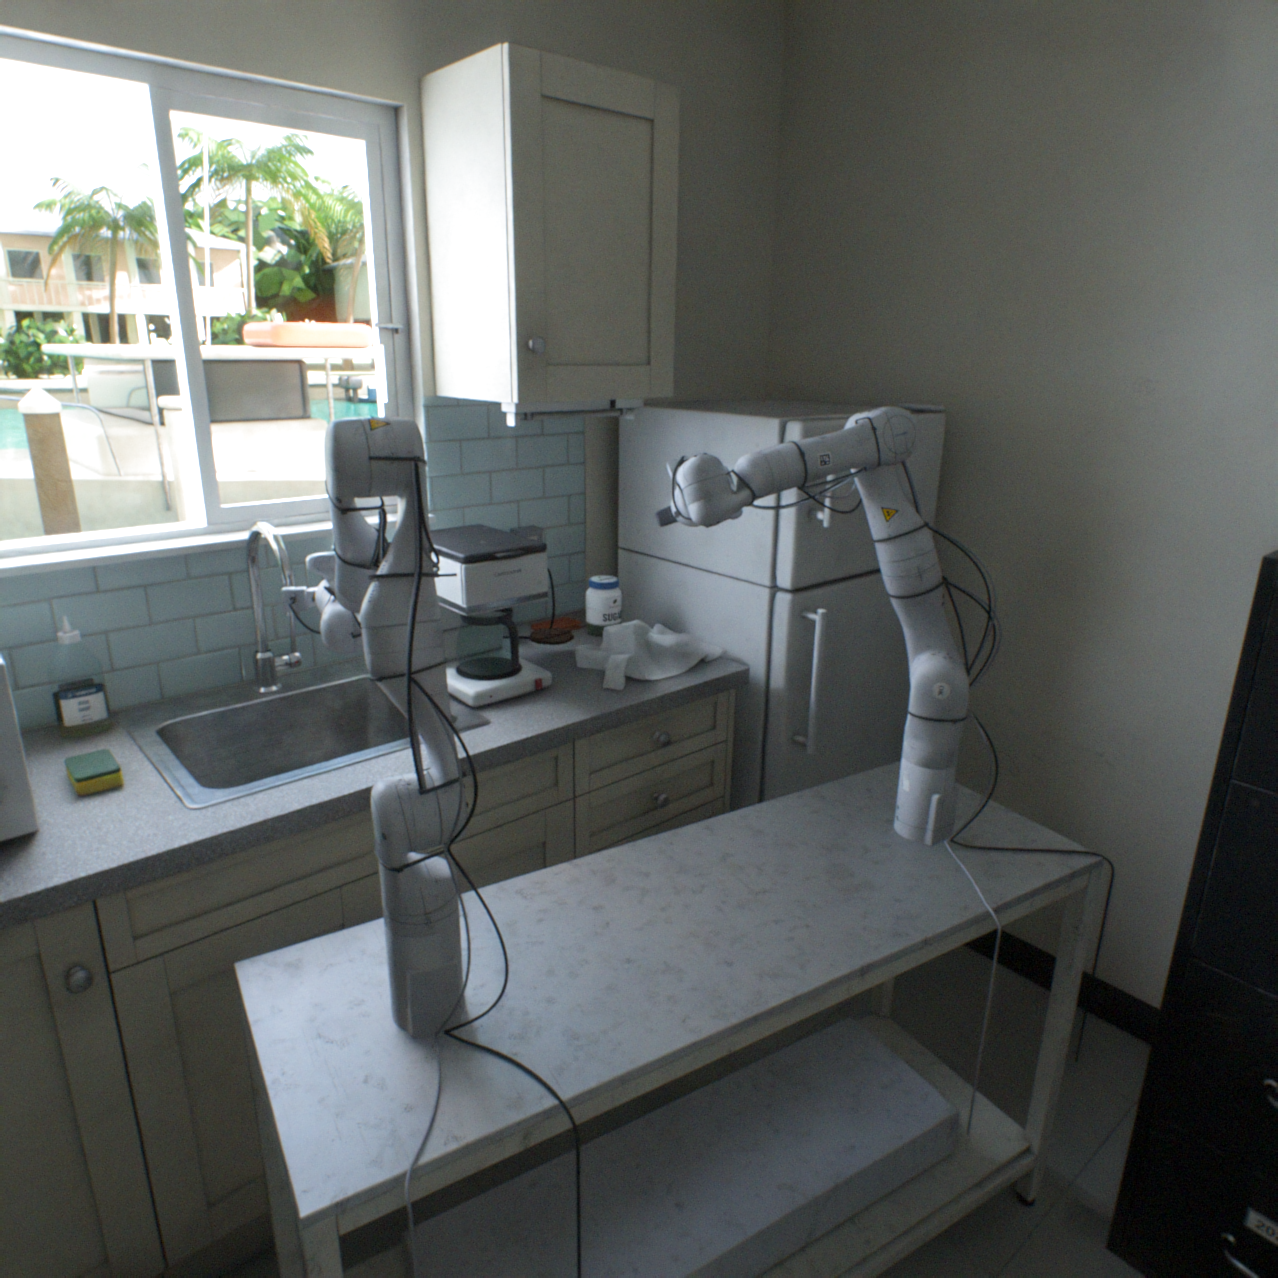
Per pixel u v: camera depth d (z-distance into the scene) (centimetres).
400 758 155.1
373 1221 171.2
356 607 119.5
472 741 162.0
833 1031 185.6
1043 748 224.5
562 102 169.2
